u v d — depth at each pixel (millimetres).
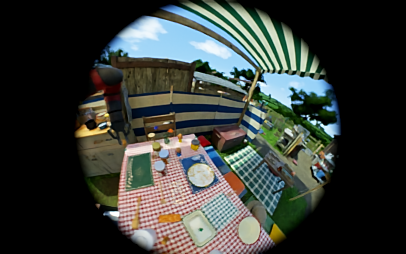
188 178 466
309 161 2157
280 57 611
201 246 158
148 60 658
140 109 894
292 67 661
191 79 1162
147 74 773
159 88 1004
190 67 1013
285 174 889
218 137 1663
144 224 179
